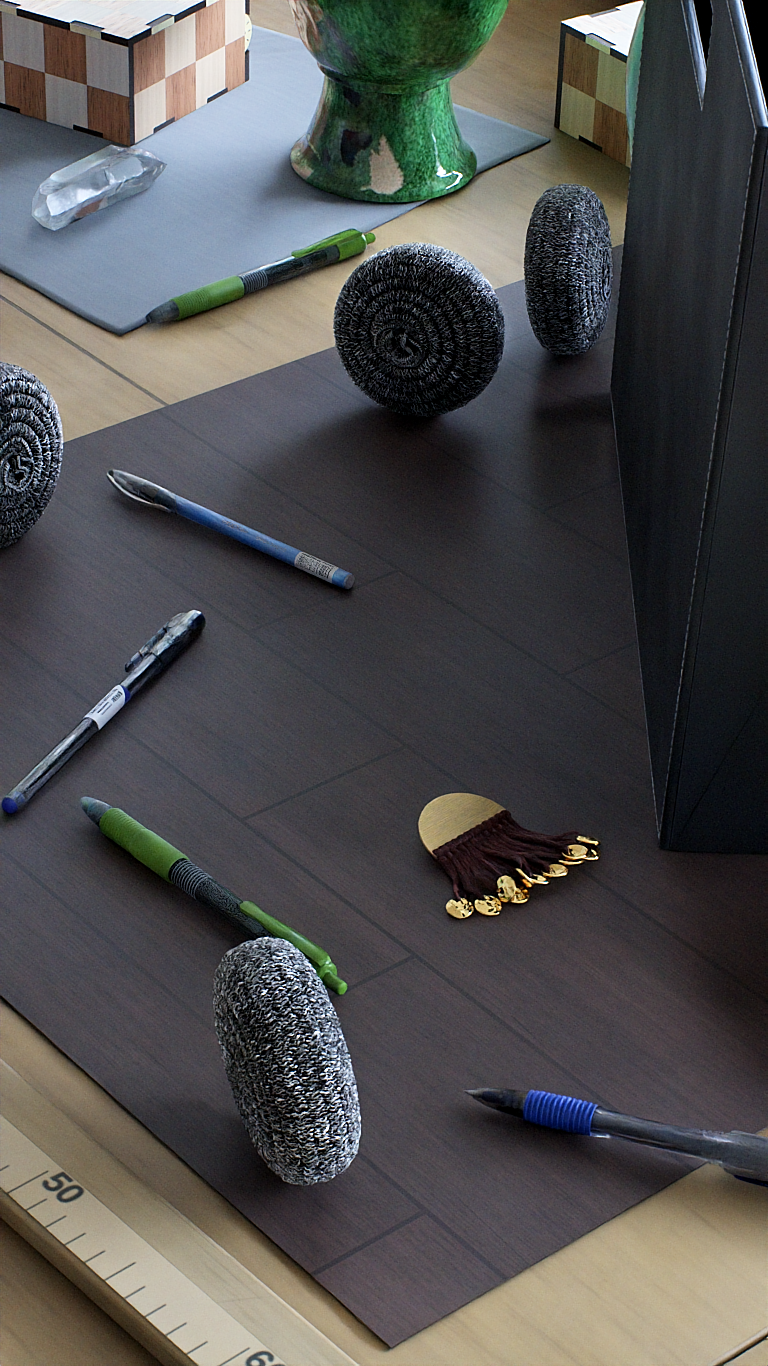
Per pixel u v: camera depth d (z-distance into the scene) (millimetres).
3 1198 986
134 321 1505
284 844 1161
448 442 1416
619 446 1398
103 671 1253
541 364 1482
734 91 1041
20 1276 973
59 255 1562
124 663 1258
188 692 1242
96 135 1681
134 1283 955
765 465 1067
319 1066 963
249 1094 979
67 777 1192
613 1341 958
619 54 1650
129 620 1285
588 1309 969
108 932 1114
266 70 1766
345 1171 1015
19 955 1102
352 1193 1007
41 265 1552
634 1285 978
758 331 1029
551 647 1278
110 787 1187
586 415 1442
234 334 1500
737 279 1013
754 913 1135
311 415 1433
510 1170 1018
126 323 1503
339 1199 1004
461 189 1644
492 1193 1009
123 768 1198
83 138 1681
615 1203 1007
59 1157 1001
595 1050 1069
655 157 1296
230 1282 957
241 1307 948
